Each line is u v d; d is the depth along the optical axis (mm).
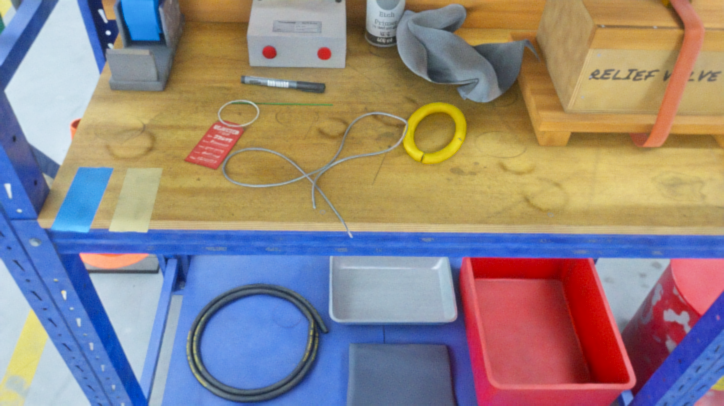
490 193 851
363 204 827
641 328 1510
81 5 1107
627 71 850
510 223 815
